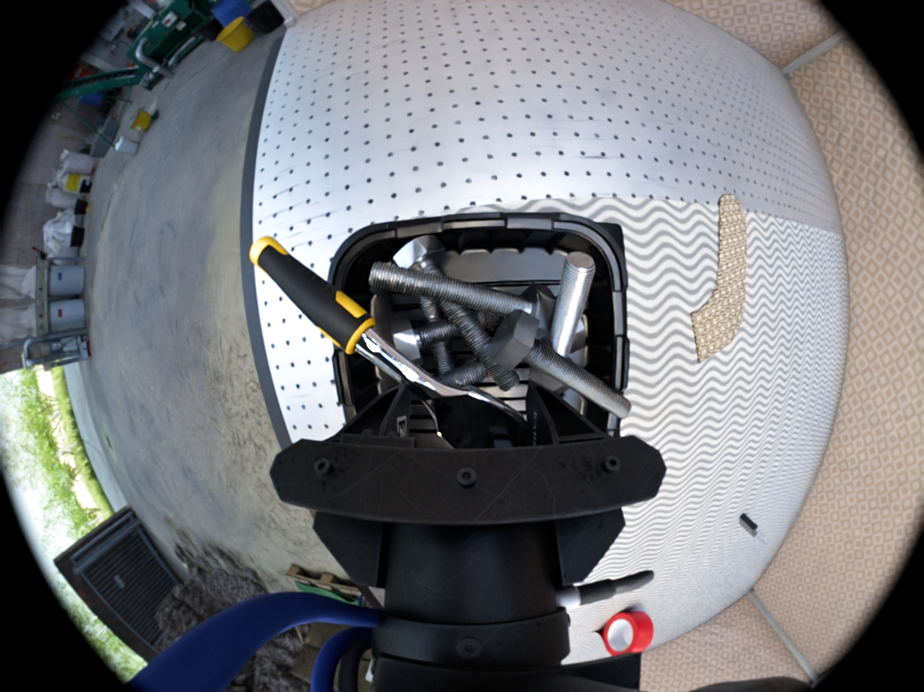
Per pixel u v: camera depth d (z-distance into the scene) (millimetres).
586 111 221
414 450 68
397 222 200
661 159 226
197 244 1110
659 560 312
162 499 1530
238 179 1054
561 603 62
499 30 200
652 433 273
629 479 58
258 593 1526
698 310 248
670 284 247
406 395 135
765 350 255
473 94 221
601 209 238
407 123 228
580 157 231
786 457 286
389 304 255
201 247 1114
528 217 197
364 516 52
